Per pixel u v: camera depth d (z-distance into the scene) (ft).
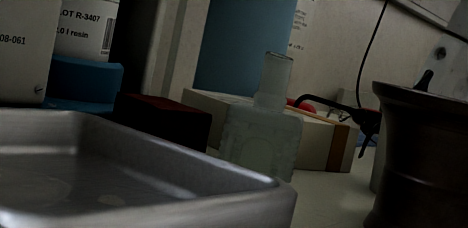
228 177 1.311
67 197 1.183
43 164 1.386
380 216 1.441
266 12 2.667
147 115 1.609
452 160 1.323
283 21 2.725
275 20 2.693
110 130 1.509
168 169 1.403
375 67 5.629
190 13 3.416
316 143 2.110
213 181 1.333
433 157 1.339
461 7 2.870
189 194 1.364
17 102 1.555
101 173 1.424
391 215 1.407
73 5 1.882
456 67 2.834
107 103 1.976
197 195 1.354
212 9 2.756
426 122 1.318
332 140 2.148
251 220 1.087
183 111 1.603
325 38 4.731
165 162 1.409
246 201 1.065
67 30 1.891
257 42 2.679
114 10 1.999
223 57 2.697
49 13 1.563
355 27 5.106
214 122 2.162
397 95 1.341
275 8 2.681
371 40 5.008
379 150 1.949
